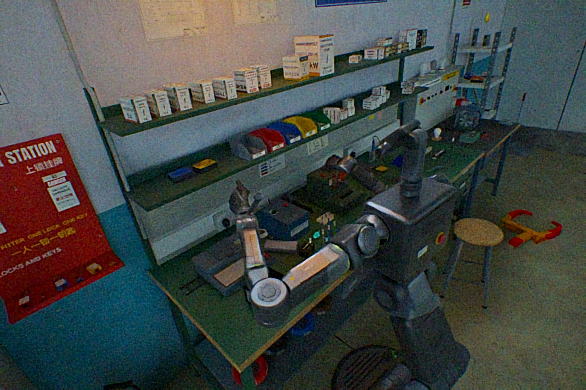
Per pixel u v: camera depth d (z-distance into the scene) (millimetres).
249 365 1226
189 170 1430
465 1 3285
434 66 2916
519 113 4280
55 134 1189
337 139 2354
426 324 1168
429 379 1148
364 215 1009
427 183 1086
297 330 1933
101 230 1406
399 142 979
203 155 1614
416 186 990
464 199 2719
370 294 2194
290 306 816
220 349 1195
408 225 916
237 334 1230
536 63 4138
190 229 1643
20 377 1277
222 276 1441
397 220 933
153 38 1342
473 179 2769
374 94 2244
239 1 1561
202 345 1953
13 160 1125
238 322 1278
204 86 1321
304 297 841
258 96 1439
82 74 1170
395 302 1104
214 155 1651
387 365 1696
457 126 3111
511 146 4498
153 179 1450
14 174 1138
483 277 2436
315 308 2066
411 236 944
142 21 1295
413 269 1034
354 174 1497
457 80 3343
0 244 1170
